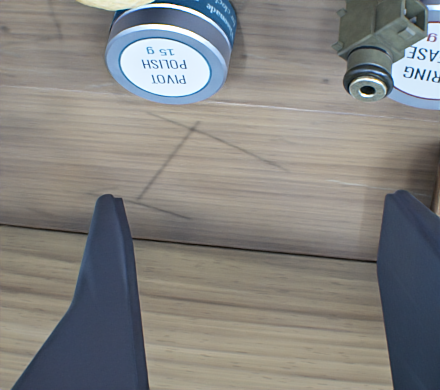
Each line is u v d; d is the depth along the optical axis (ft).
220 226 1.703
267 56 1.360
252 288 1.702
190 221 1.703
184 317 1.680
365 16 0.993
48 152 1.600
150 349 1.653
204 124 1.493
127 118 1.506
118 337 0.358
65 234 1.769
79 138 1.560
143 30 1.219
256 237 1.715
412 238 0.455
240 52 1.361
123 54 1.257
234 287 1.704
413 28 0.965
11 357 1.654
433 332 0.437
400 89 1.240
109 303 0.378
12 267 1.740
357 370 1.620
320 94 1.406
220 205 1.654
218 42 1.240
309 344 1.647
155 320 1.679
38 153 1.606
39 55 1.418
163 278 1.718
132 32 1.224
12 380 1.634
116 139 1.550
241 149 1.529
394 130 1.446
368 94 0.983
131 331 0.363
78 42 1.386
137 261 1.736
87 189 1.668
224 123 1.485
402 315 0.468
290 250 1.733
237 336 1.659
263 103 1.438
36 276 1.729
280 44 1.338
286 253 1.737
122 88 1.453
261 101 1.435
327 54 1.341
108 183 1.646
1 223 1.790
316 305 1.681
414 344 0.455
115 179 1.635
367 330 1.655
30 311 1.696
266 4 1.283
